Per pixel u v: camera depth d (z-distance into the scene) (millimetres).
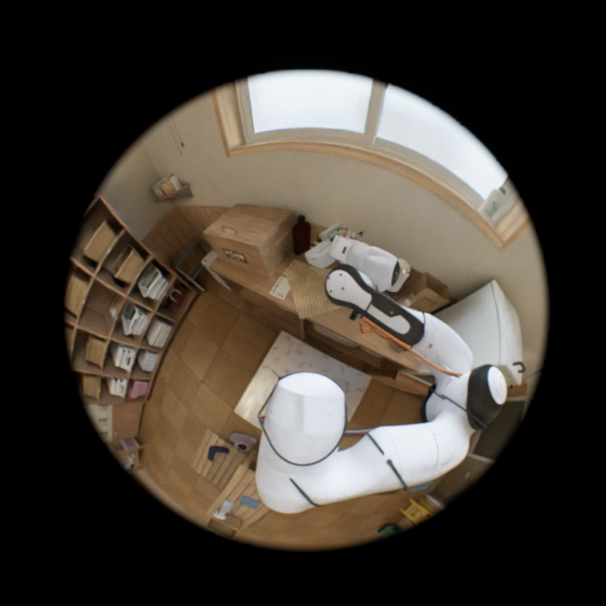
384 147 249
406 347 233
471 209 179
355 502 606
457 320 390
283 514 526
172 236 1057
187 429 927
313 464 95
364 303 281
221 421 1024
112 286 437
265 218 515
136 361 952
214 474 705
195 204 797
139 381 827
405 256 519
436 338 215
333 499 71
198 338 1328
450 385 167
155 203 649
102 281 329
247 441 876
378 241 538
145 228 698
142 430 734
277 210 537
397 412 1061
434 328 221
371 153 235
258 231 483
